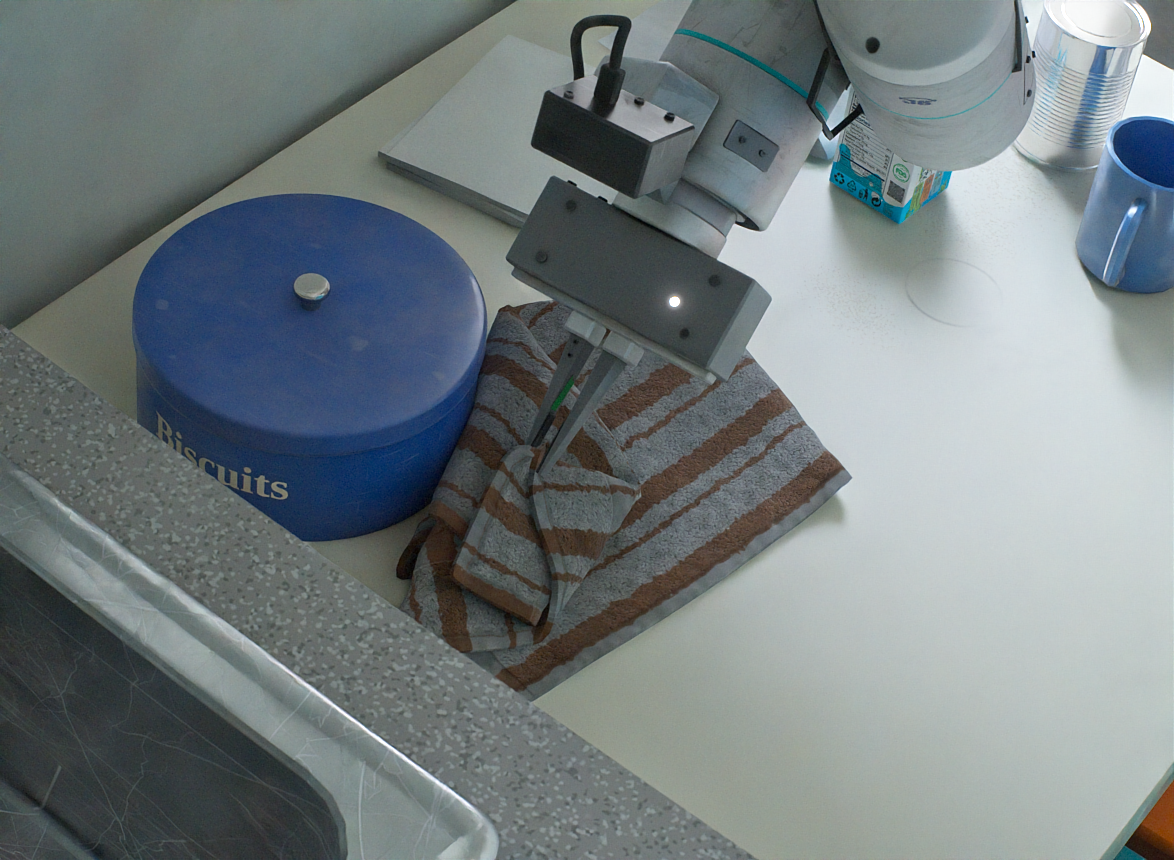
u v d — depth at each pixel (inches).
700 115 50.92
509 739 41.78
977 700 52.53
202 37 58.69
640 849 40.49
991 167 65.98
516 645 51.58
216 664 41.99
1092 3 64.67
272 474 51.79
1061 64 64.11
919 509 56.41
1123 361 61.02
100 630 42.55
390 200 61.80
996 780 51.02
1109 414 59.55
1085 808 50.76
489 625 51.56
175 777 43.33
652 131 47.61
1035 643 53.91
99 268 60.19
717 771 50.32
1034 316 61.79
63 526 43.69
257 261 54.33
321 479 51.93
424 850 39.81
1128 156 63.14
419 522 53.41
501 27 67.65
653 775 50.05
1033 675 53.23
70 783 45.97
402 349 52.93
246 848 42.95
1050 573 55.48
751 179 51.60
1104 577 55.60
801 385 58.87
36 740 46.02
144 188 60.02
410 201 61.87
